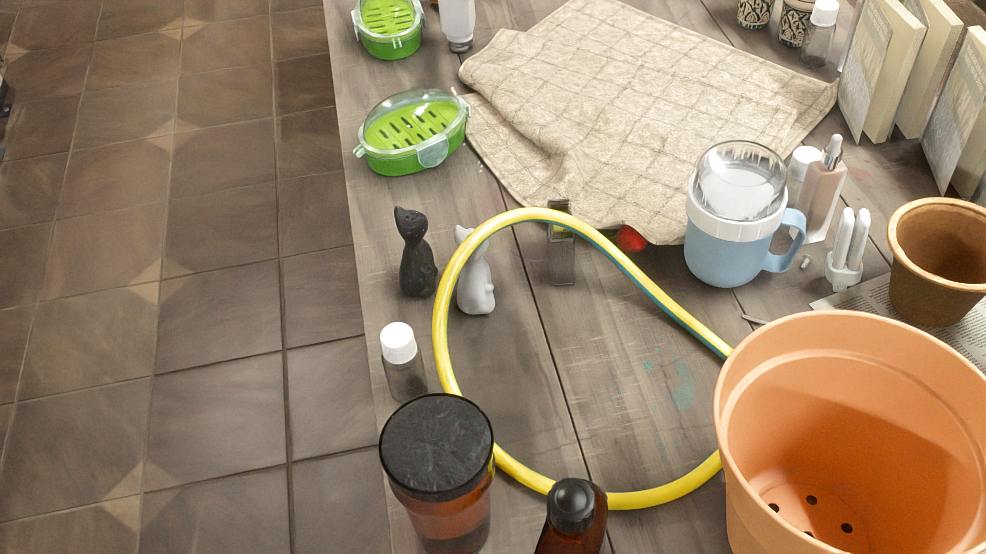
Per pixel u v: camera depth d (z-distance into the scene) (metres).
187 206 2.206
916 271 0.813
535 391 0.855
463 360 0.885
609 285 0.944
